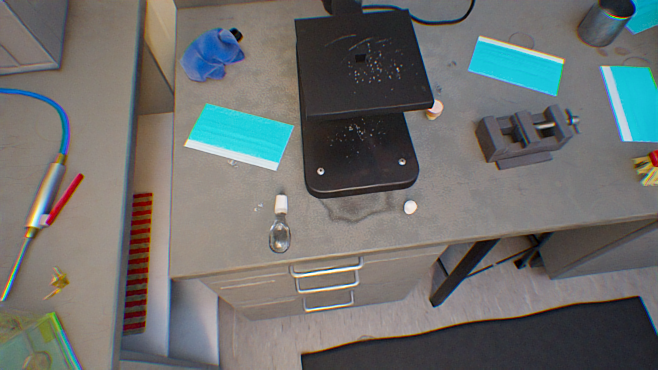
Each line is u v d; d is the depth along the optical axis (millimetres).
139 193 1105
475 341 1425
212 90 819
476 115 803
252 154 759
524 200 729
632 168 759
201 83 826
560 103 817
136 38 807
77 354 570
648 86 836
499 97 822
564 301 1496
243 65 846
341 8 650
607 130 793
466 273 1214
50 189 652
